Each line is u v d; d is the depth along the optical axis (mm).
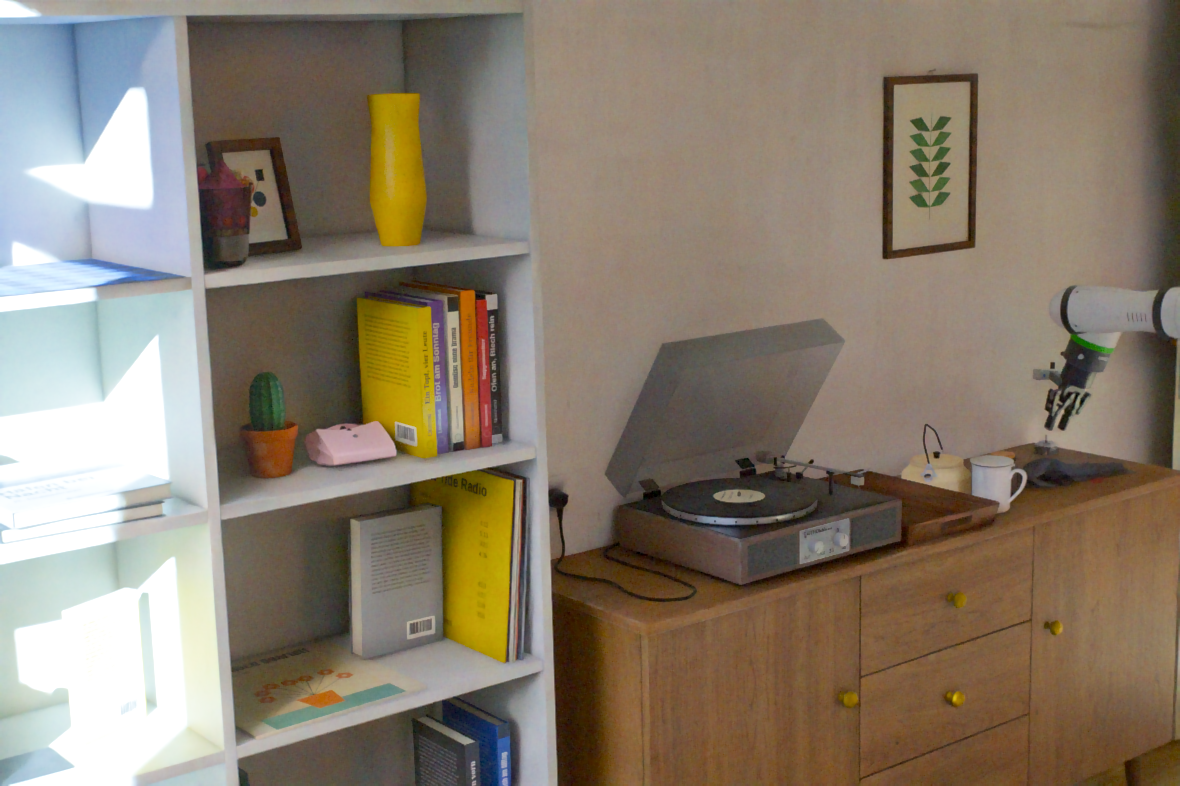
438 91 2956
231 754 2597
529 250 2811
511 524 2895
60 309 2710
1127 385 4515
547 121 3261
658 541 3319
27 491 2466
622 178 3390
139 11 2351
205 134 2820
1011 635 3634
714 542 3189
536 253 2815
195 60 2792
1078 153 4259
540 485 2884
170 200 2473
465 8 2670
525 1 2736
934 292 4000
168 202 2479
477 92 2865
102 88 2608
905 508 3668
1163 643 3990
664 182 3457
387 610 2965
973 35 3964
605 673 3109
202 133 2817
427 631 3028
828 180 3740
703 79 3484
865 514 3330
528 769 3025
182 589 2629
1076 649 3783
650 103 3408
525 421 2886
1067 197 4256
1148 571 3914
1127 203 4409
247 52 2846
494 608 2941
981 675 3589
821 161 3719
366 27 2975
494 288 2904
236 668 2919
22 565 2728
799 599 3222
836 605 3287
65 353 2725
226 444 2918
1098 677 3849
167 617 2689
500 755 2993
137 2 2348
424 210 2788
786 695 3235
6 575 2714
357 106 2985
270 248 2705
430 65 2964
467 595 3004
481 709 3058
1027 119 4122
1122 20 4296
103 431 2781
